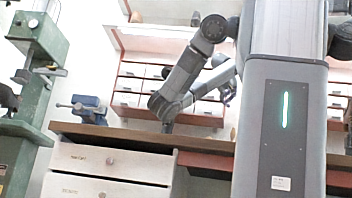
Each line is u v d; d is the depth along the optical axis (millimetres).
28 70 2300
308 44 1151
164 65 2222
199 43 1423
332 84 2081
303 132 1042
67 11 2658
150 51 2455
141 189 1527
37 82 2264
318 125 1049
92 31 2577
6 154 2035
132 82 2191
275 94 1085
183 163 1584
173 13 2485
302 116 1058
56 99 2430
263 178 1007
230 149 1488
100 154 1598
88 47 2537
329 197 2040
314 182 997
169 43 2317
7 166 2011
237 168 1038
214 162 1570
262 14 1200
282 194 990
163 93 1501
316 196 986
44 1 2266
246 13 1340
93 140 1688
